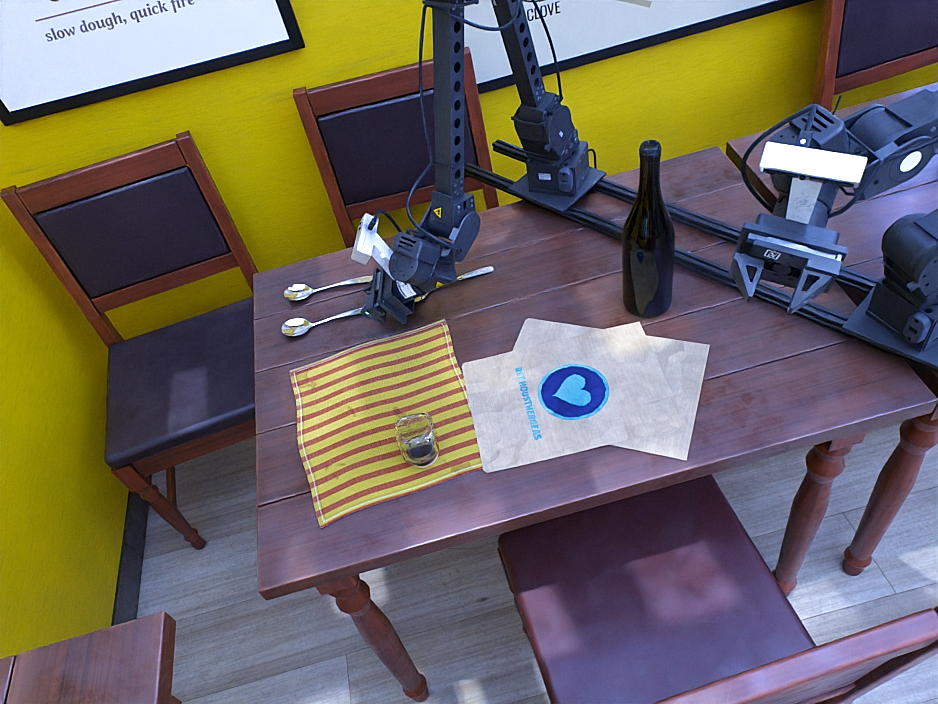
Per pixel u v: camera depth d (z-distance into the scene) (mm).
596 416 1083
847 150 757
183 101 1711
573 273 1296
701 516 1271
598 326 1203
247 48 1636
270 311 1368
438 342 1239
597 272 1288
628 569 1231
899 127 771
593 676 1130
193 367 1738
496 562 1770
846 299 1152
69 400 1815
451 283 1334
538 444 1068
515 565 1270
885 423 1025
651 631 1159
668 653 1133
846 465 1783
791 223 781
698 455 1014
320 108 1694
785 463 1813
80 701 789
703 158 1449
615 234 1333
